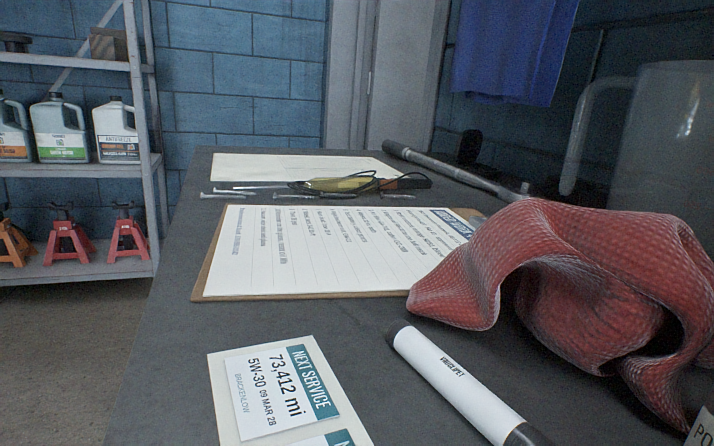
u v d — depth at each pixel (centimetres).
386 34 203.4
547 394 20.8
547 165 72.9
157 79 202.6
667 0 52.6
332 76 207.1
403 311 27.5
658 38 53.9
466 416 18.1
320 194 52.7
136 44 157.0
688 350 17.4
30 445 114.6
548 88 61.9
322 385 19.8
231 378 19.8
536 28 59.9
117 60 162.4
